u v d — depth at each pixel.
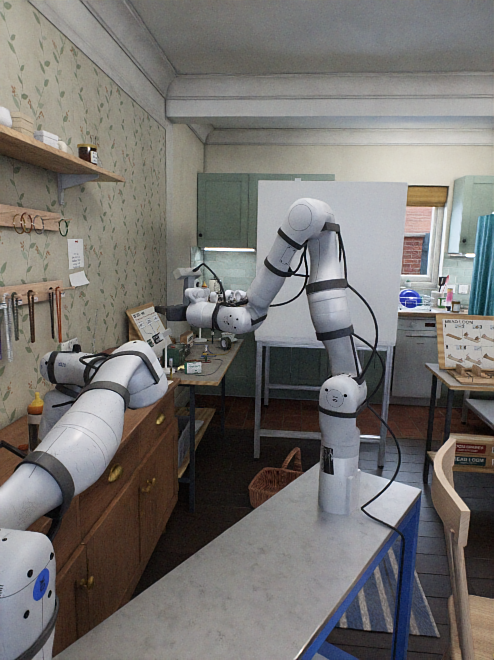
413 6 2.294
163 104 3.372
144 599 0.843
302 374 4.541
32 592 0.454
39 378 1.861
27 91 1.702
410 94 3.230
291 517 1.115
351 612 1.899
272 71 3.164
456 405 4.504
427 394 4.436
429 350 4.367
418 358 4.389
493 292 3.458
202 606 0.830
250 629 0.782
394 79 3.179
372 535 1.052
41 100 1.796
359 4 2.287
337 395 1.086
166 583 0.885
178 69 3.169
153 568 2.139
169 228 3.638
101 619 1.473
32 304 1.667
